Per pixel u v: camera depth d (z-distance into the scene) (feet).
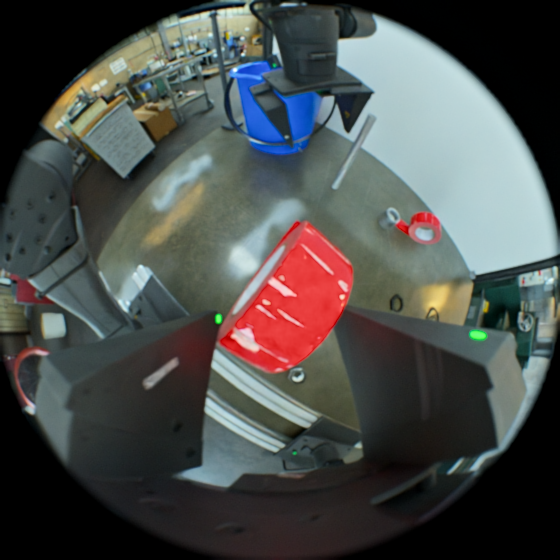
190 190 1.313
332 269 0.266
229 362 1.023
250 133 1.217
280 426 1.083
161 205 1.289
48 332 1.917
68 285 0.180
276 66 0.301
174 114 4.506
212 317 0.290
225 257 1.244
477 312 2.370
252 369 1.147
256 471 2.875
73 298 0.207
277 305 0.230
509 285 1.268
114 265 1.201
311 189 1.343
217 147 1.393
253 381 1.012
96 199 3.821
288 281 0.232
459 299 1.279
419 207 1.395
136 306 0.963
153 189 1.313
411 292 1.261
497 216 0.543
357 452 1.030
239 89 0.717
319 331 0.244
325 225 1.302
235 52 6.699
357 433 0.939
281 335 0.240
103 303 0.338
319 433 0.942
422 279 1.282
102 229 3.660
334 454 0.761
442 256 1.332
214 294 1.207
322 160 1.400
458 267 1.332
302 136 1.190
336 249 0.316
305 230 0.274
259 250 1.258
